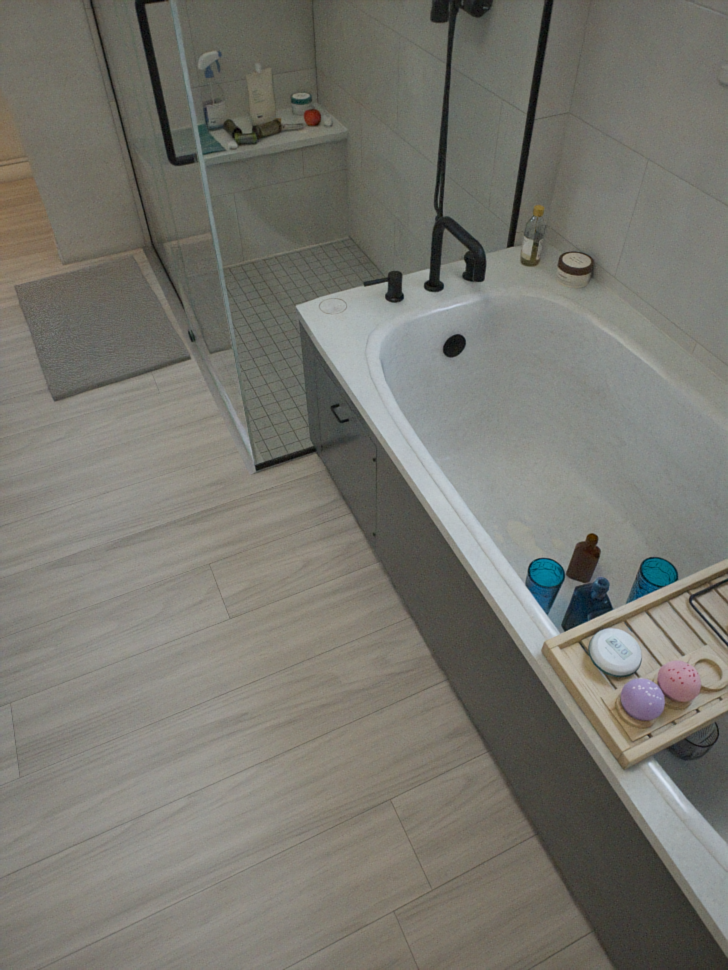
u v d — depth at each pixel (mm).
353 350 1660
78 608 1842
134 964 1317
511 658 1242
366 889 1399
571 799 1197
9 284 2883
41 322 2676
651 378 1622
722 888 901
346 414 1706
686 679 1011
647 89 1508
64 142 2660
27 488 2127
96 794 1525
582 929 1349
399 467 1432
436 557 1436
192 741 1602
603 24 1560
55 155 2677
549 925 1354
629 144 1603
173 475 2158
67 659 1743
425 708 1651
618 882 1130
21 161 3480
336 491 2109
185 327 2662
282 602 1849
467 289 1830
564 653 1108
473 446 2007
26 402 2391
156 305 2745
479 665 1406
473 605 1331
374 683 1694
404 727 1621
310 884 1405
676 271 1597
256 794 1523
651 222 1618
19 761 1574
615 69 1570
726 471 1499
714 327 1548
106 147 2734
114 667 1727
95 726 1627
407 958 1321
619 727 1028
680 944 1003
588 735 1037
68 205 2821
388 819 1487
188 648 1761
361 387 1570
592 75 1639
